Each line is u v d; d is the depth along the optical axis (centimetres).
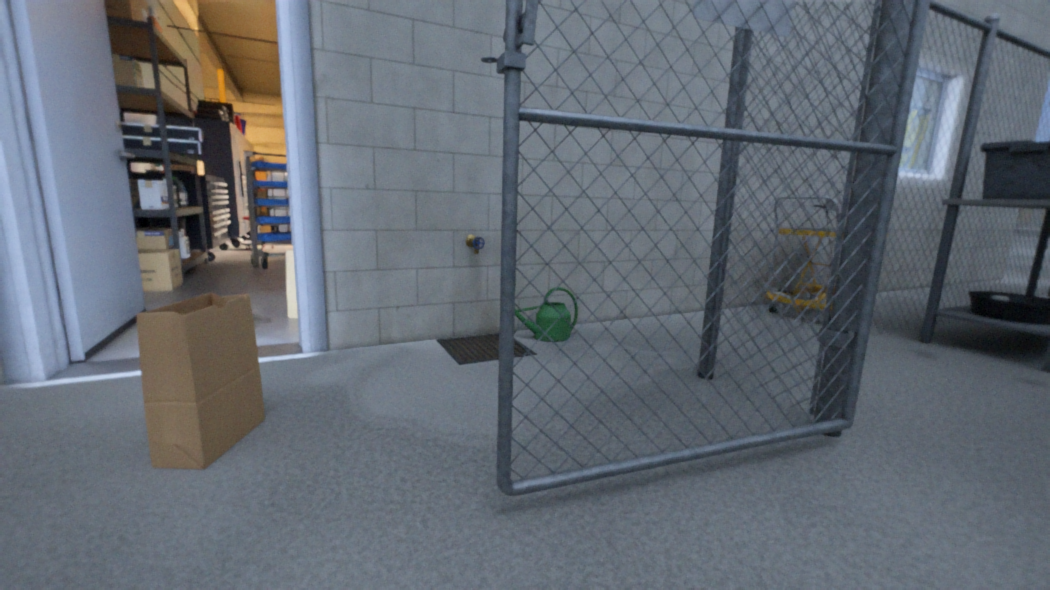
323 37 204.2
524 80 248.8
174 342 124.6
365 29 210.9
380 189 226.8
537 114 92.7
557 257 278.9
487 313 265.3
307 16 199.5
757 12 109.7
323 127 210.8
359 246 227.4
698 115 306.5
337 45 207.1
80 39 221.3
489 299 264.1
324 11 202.5
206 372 128.4
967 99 451.9
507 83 89.8
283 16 195.7
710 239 333.0
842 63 360.4
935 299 269.1
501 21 237.4
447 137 236.4
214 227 506.6
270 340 243.7
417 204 236.1
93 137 228.5
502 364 101.0
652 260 312.5
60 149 196.0
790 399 170.2
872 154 140.3
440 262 247.2
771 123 338.2
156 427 126.3
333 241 221.8
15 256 173.1
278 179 777.7
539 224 269.3
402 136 226.7
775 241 330.6
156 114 457.7
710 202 326.1
